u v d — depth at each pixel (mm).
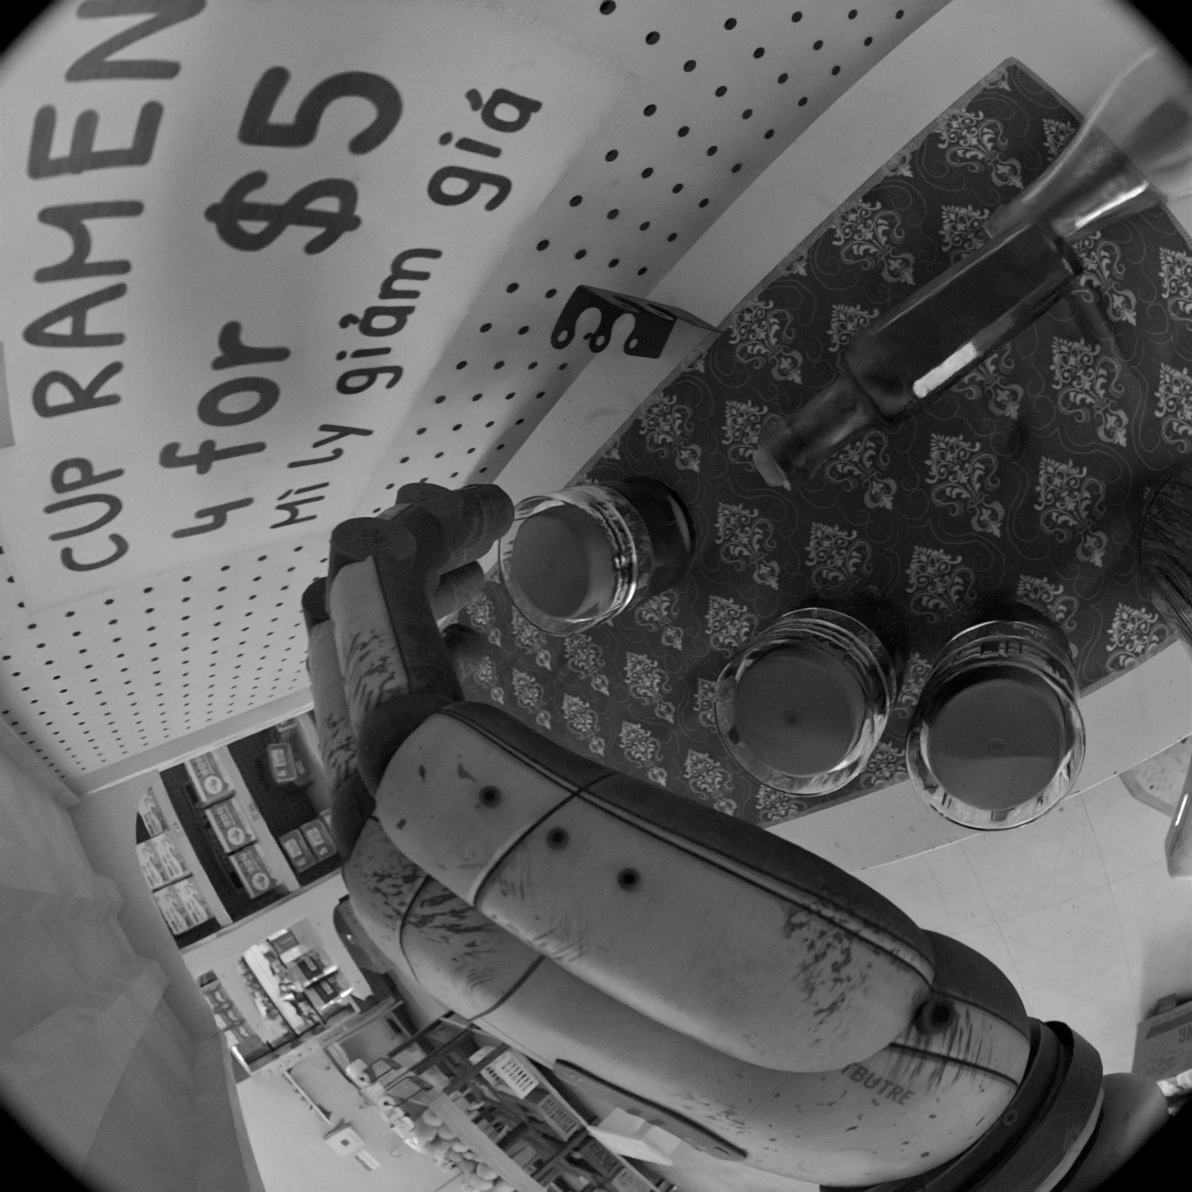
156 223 111
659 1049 67
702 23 139
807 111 206
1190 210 97
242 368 186
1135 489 151
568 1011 73
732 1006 60
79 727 326
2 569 164
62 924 195
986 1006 57
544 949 71
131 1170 70
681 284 255
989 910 1006
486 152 161
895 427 212
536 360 310
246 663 442
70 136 67
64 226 88
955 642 173
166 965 366
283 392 213
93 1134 57
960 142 153
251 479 248
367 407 258
